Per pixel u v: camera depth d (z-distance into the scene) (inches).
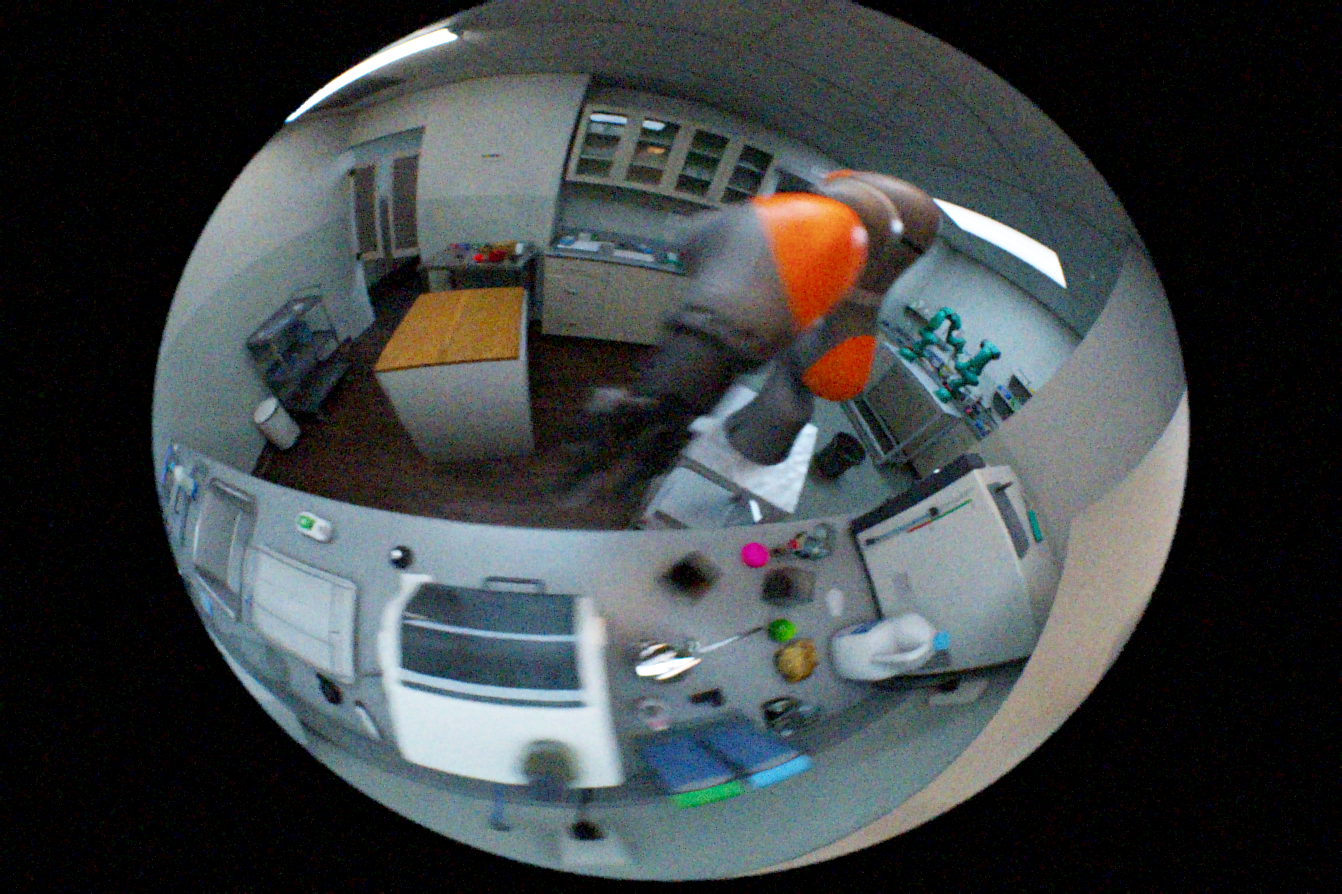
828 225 6.52
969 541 15.25
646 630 18.03
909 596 18.99
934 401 72.62
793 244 6.80
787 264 7.00
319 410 45.66
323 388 47.76
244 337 18.84
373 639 10.18
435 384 38.58
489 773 3.22
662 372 8.29
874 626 17.04
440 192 47.87
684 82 31.08
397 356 34.01
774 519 31.64
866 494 83.21
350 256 50.83
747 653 17.98
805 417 29.36
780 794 4.91
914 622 14.61
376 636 10.49
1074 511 12.83
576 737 6.03
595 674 8.48
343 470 43.42
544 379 80.84
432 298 46.61
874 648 15.09
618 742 10.86
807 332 24.79
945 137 14.99
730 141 49.71
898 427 105.30
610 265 72.89
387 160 46.73
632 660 14.01
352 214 40.74
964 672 10.81
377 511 17.07
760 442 31.93
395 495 45.96
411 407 39.82
